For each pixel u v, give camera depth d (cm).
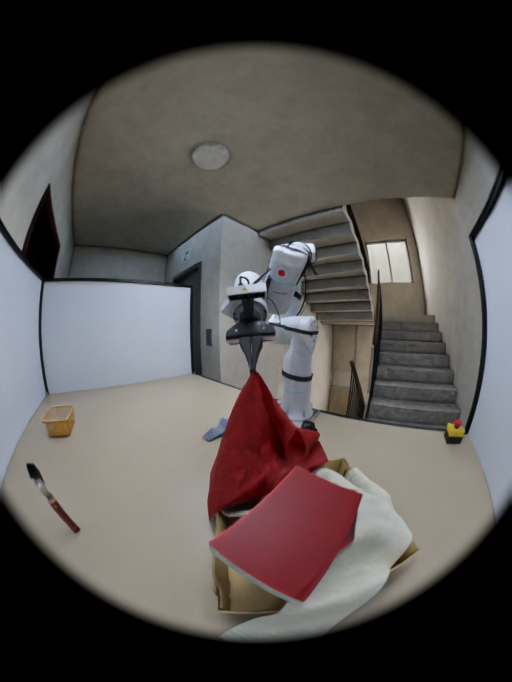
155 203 141.7
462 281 107.0
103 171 67.4
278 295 54.2
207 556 15.6
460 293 117.6
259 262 241.2
